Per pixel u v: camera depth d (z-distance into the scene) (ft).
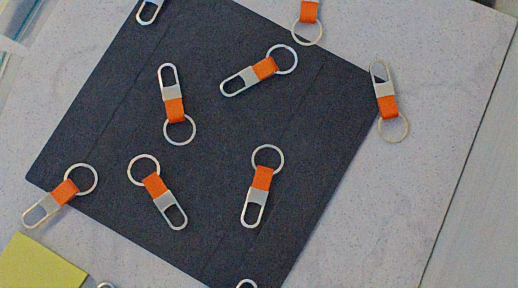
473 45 2.407
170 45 2.395
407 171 2.323
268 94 2.361
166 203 2.265
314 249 2.275
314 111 2.349
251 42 2.397
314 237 2.282
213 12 2.418
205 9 2.420
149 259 2.270
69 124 2.342
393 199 2.306
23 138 2.348
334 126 2.339
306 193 2.296
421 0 2.439
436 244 2.278
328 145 2.327
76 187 2.285
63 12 2.433
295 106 2.353
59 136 2.334
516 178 1.665
